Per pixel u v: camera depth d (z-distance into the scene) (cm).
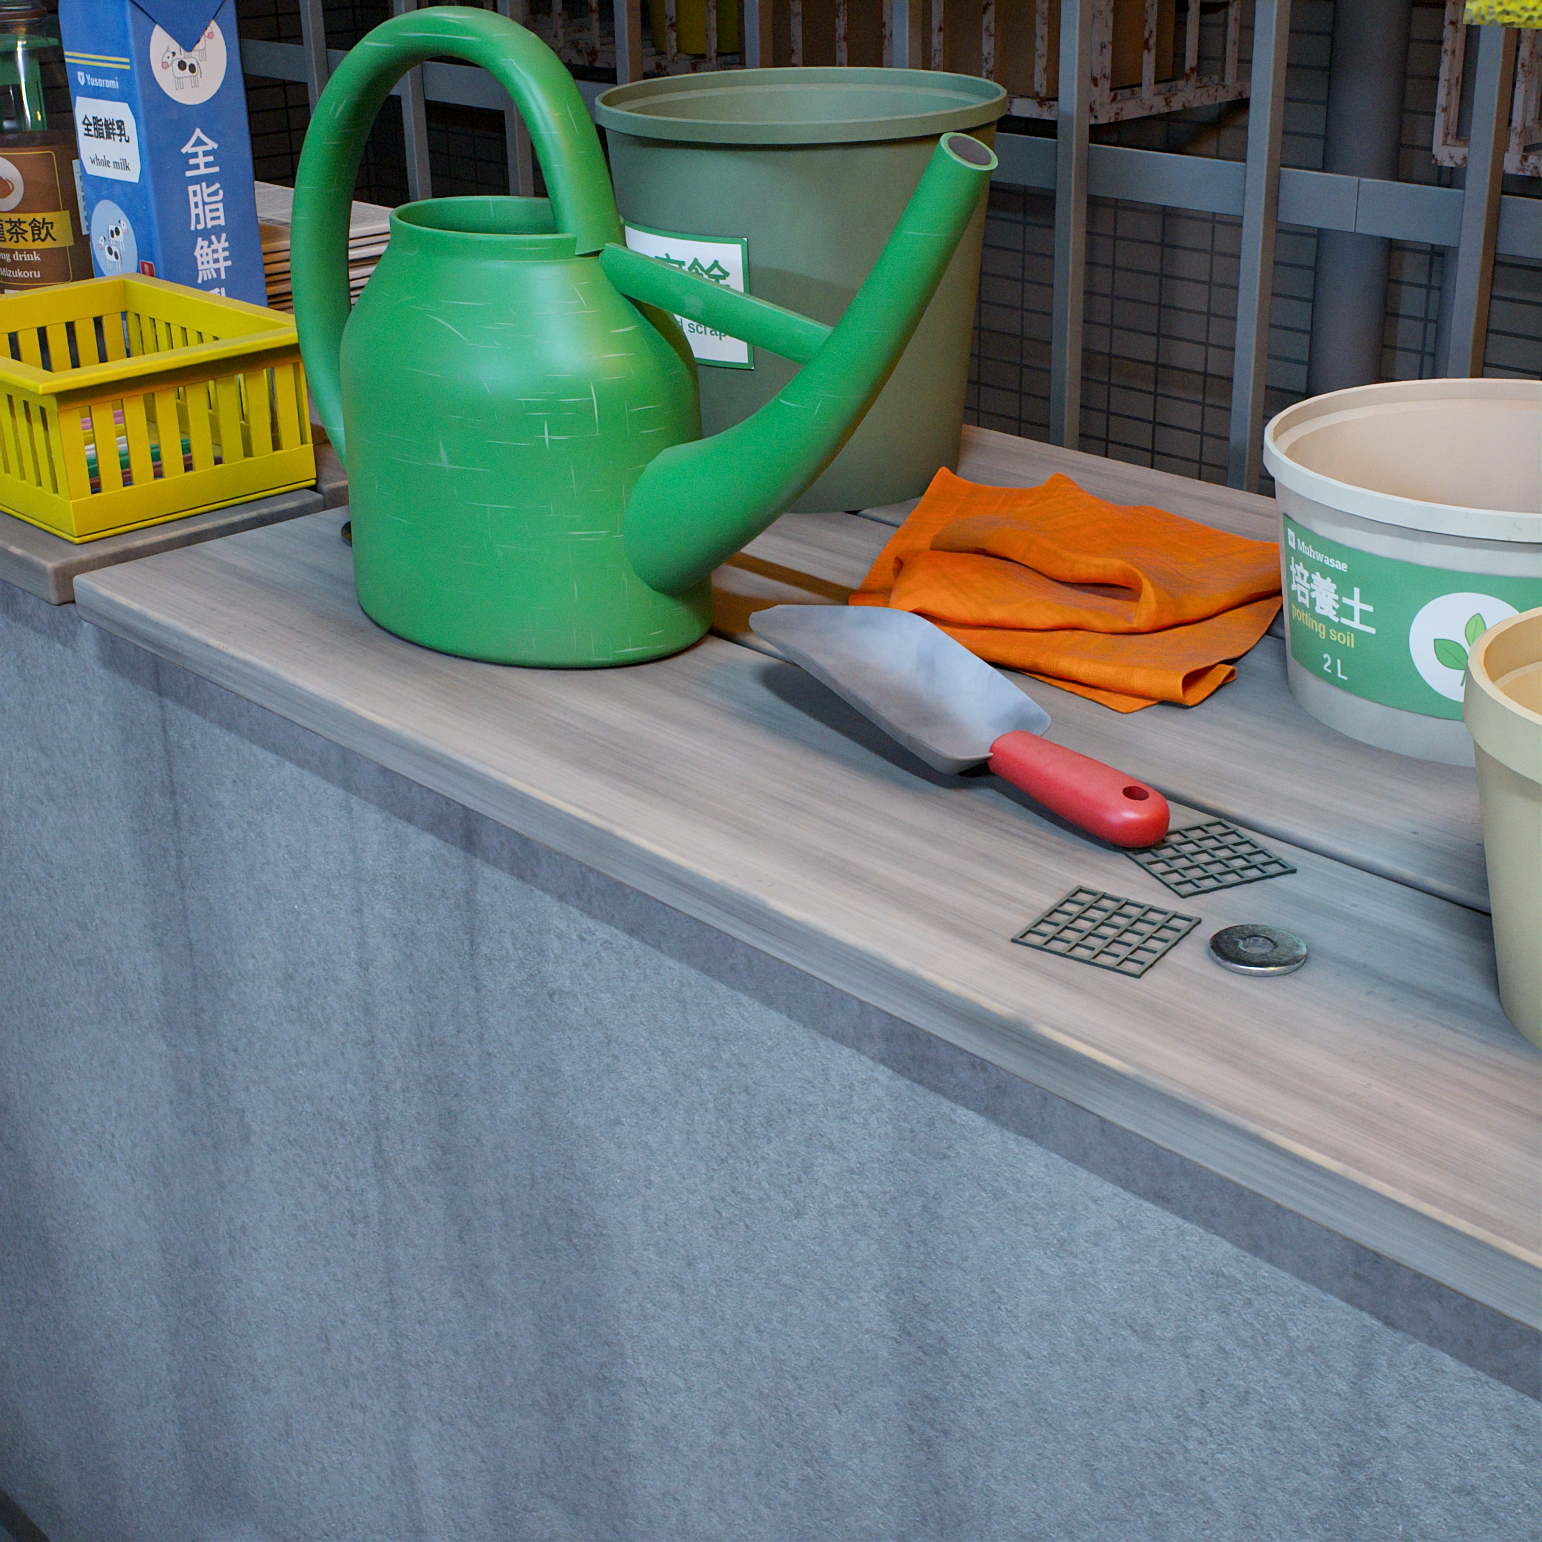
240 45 169.6
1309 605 81.6
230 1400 121.2
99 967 117.0
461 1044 91.7
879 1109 73.1
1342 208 105.7
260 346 107.6
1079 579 94.6
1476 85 97.8
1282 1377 63.3
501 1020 88.9
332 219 95.9
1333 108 332.5
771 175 99.9
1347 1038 62.8
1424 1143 58.0
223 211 123.5
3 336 117.6
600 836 76.9
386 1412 107.2
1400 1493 61.4
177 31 118.6
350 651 92.0
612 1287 88.6
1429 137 337.3
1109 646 89.8
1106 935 68.3
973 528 99.9
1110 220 384.6
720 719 84.7
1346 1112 59.4
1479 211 99.4
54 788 114.5
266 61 167.8
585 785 79.5
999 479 111.9
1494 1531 59.3
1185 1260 64.8
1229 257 369.3
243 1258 114.3
